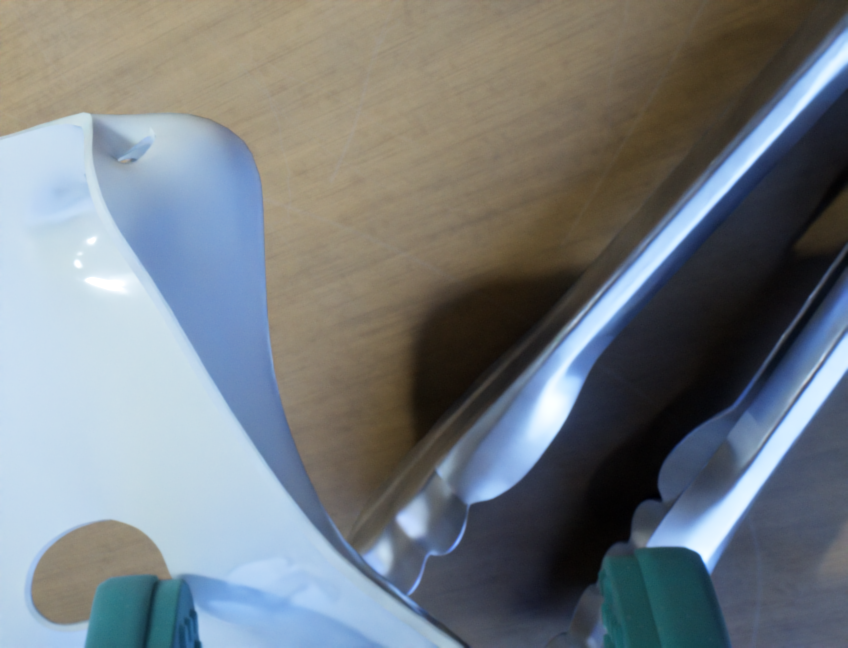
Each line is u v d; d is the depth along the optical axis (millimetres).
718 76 317
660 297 346
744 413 325
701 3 311
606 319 322
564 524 386
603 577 203
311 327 387
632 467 370
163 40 364
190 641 208
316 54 350
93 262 223
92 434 226
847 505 352
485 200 351
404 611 195
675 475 358
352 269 374
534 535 391
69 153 214
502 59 333
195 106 369
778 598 371
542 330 344
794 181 321
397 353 381
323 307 383
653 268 313
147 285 194
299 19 348
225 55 359
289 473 200
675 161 329
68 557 462
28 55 381
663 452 365
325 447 404
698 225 306
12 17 377
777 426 318
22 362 236
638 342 353
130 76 372
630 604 192
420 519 352
